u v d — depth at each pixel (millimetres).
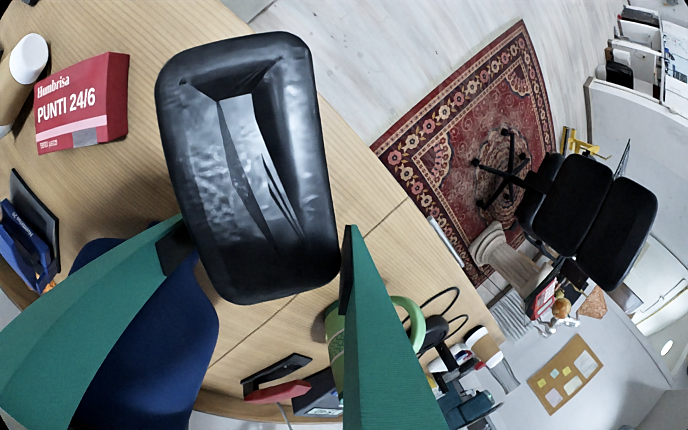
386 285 264
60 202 98
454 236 1625
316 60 833
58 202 97
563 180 749
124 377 69
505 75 1053
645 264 1252
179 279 142
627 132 981
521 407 1467
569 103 1311
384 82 956
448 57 945
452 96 1062
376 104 1004
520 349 1940
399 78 960
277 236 54
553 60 1050
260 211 51
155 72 97
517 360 1884
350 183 184
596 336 1269
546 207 821
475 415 490
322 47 808
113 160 112
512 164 1269
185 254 61
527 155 1445
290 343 279
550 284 960
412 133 1121
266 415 369
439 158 1242
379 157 1144
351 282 51
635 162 1034
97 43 60
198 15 88
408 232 229
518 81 1092
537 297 959
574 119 1431
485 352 400
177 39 92
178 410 86
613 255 447
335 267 63
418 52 906
